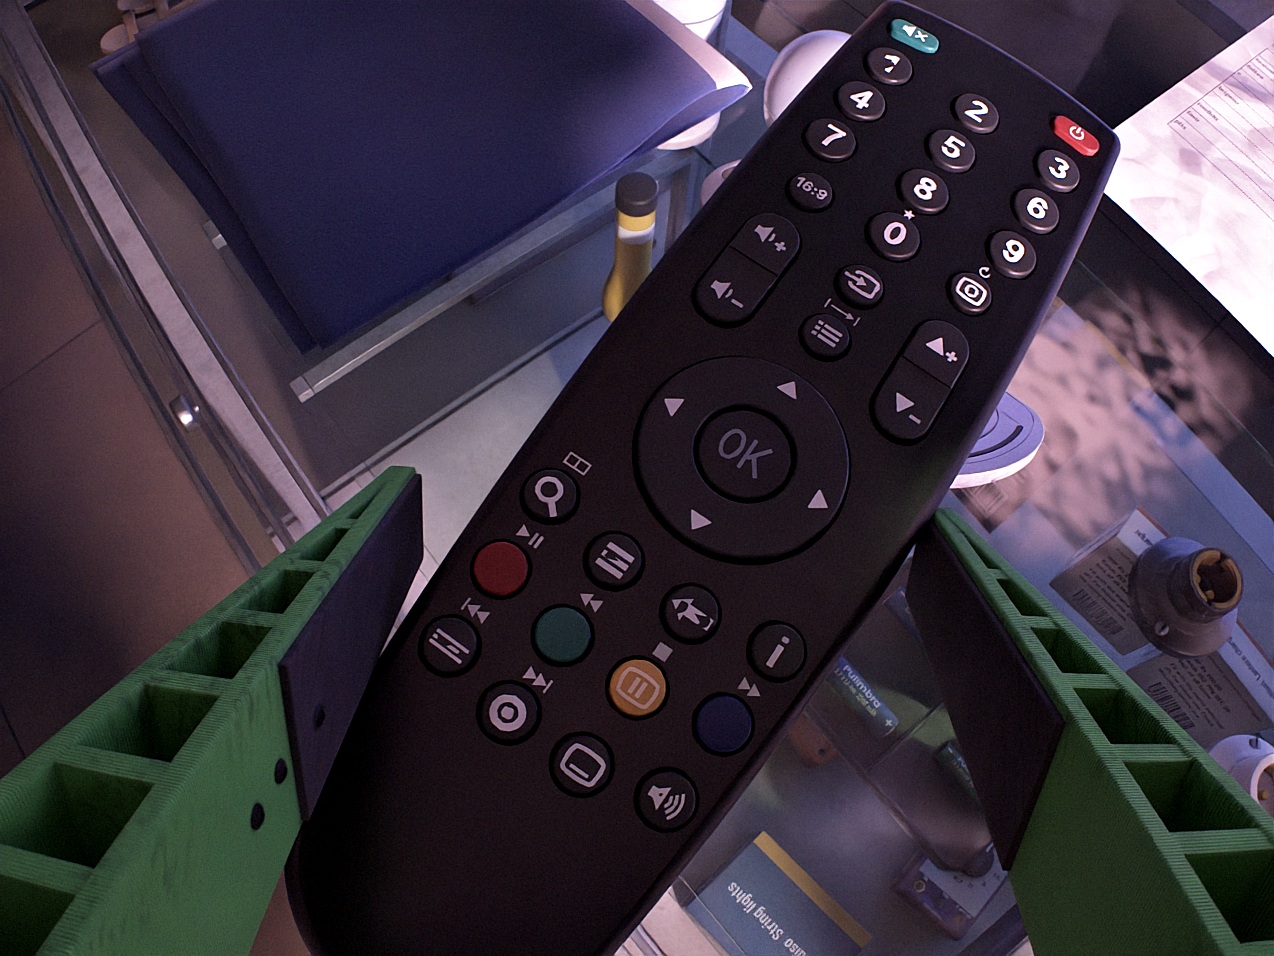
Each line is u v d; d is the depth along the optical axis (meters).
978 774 0.101
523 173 0.239
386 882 0.106
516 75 0.254
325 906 0.105
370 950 0.103
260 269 0.227
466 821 0.110
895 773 0.568
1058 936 0.077
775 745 0.117
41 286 1.289
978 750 0.102
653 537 0.124
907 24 0.160
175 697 0.077
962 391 0.136
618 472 0.127
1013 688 0.095
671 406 0.129
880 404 0.132
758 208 0.144
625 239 0.612
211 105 0.245
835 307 0.138
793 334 0.136
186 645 0.084
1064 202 0.150
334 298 0.221
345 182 0.234
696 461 0.128
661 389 0.130
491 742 0.113
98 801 0.066
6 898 0.054
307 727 0.091
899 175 0.148
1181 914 0.059
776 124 0.151
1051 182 0.150
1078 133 0.155
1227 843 0.065
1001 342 0.139
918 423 0.132
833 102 0.153
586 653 0.122
